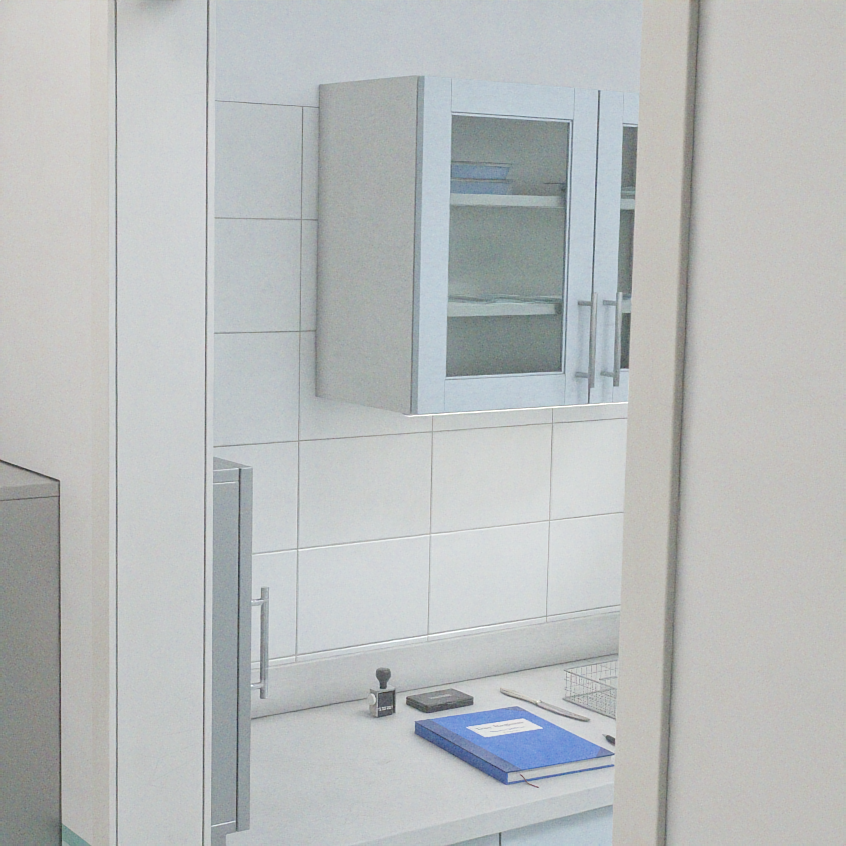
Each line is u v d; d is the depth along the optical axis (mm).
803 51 1096
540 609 3436
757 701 1161
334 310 2990
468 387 2858
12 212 2201
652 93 1198
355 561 3155
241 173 2922
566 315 2970
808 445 1111
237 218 2929
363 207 2897
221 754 2309
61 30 2043
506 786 2710
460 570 3304
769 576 1145
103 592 2009
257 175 2941
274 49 2932
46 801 2164
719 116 1160
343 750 2874
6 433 2260
